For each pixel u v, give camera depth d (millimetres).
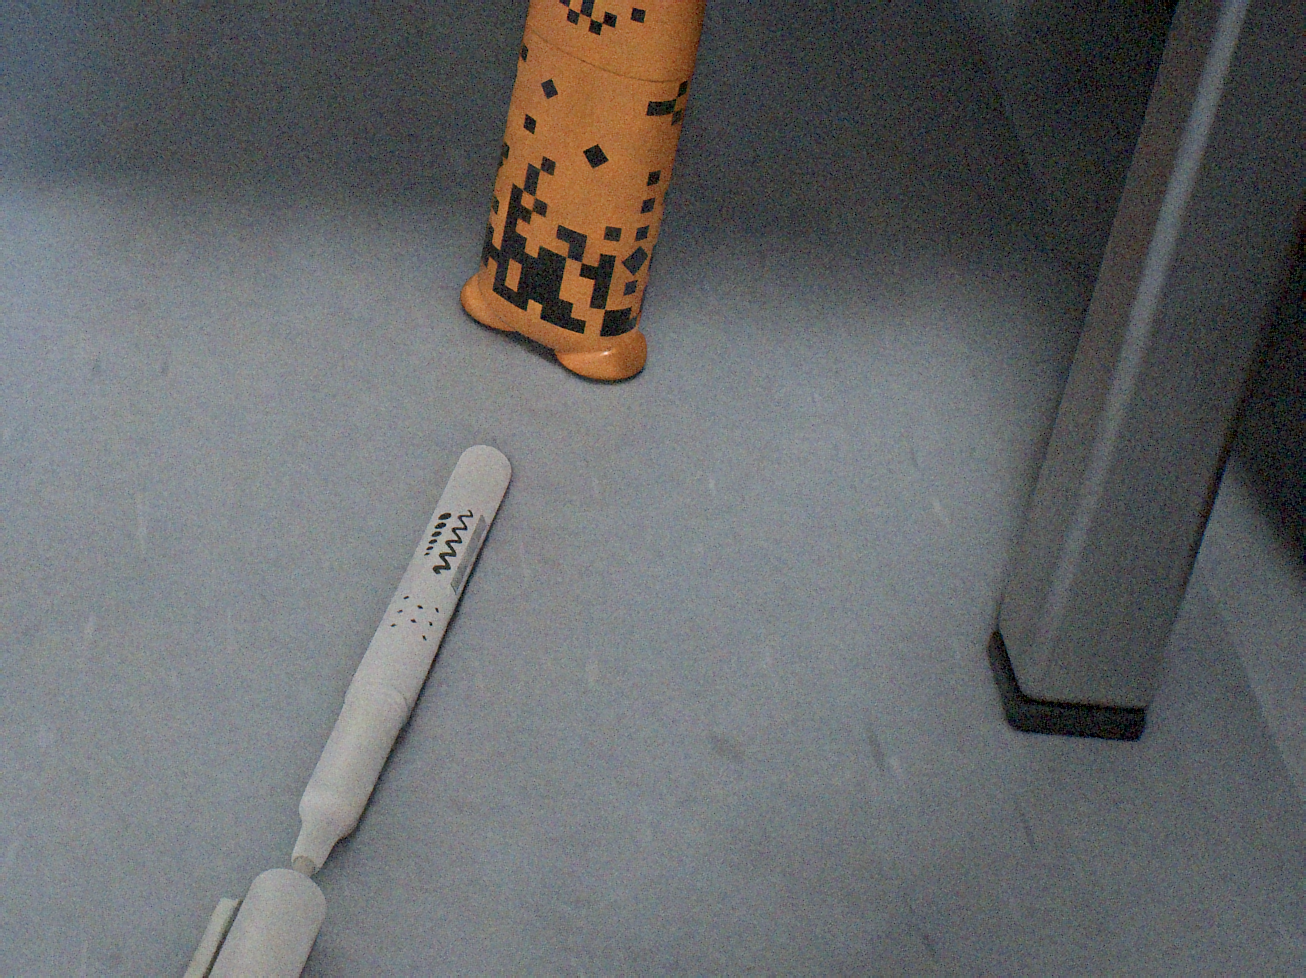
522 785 586
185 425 666
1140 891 582
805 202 772
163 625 611
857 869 578
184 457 656
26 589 615
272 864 561
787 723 610
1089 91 837
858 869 578
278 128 771
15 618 607
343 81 794
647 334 716
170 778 576
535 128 681
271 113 776
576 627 626
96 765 576
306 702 598
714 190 772
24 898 546
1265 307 571
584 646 621
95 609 613
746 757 600
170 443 660
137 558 627
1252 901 584
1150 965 567
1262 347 576
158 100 775
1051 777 606
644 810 584
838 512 668
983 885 579
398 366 693
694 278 737
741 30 842
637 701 610
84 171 744
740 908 566
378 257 728
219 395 676
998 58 846
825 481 677
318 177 754
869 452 688
